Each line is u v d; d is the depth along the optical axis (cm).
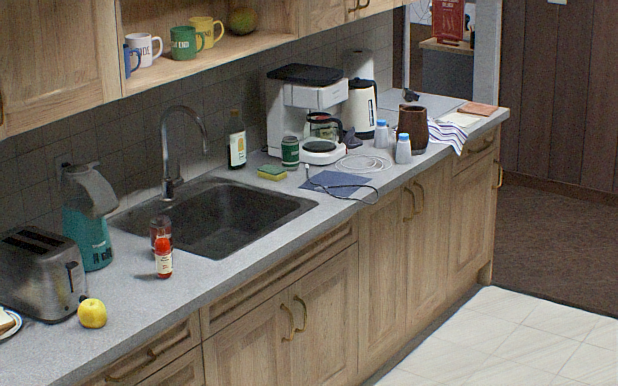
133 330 238.8
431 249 383.1
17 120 229.2
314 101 338.4
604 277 451.0
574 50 518.1
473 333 406.5
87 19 241.9
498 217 523.2
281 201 320.8
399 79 450.9
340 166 347.7
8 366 222.3
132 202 315.7
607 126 520.6
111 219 305.2
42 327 240.3
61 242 245.9
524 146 557.3
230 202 335.0
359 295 340.2
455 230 399.0
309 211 309.1
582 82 521.4
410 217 360.9
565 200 543.7
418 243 372.9
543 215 524.1
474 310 425.6
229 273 268.4
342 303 332.3
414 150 355.6
